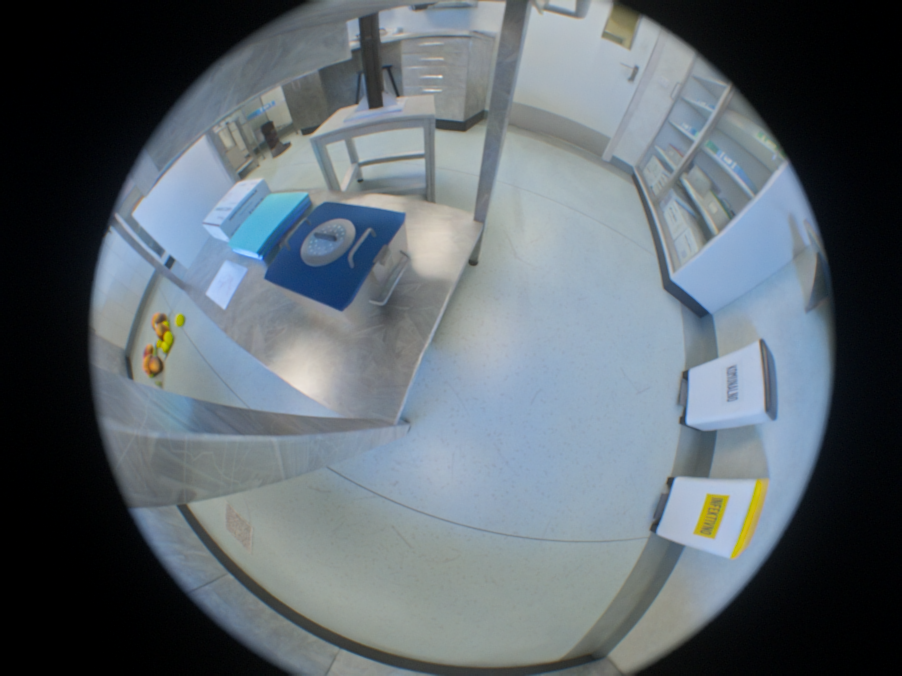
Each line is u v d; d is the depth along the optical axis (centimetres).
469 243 60.0
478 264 84.8
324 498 54.5
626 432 67.5
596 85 75.4
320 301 39.5
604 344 78.0
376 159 89.2
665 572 36.8
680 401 67.4
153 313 64.5
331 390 45.4
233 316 48.7
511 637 35.0
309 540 47.5
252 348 46.4
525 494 60.1
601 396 71.5
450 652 30.1
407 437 64.1
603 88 75.0
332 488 56.2
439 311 52.9
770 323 34.3
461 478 61.2
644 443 66.1
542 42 54.3
